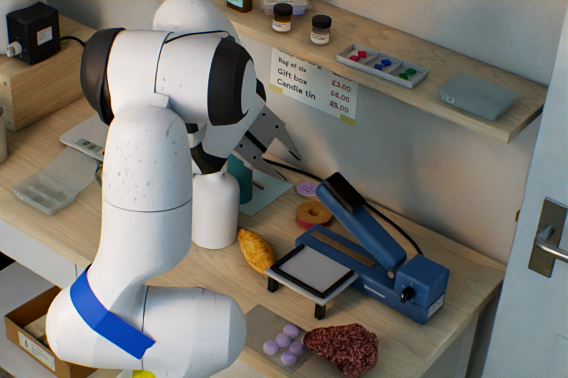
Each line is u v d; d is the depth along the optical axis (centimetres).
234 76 129.1
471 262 204.2
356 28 196.4
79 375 252.6
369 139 213.5
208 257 200.5
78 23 243.2
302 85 217.5
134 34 132.3
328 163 223.3
